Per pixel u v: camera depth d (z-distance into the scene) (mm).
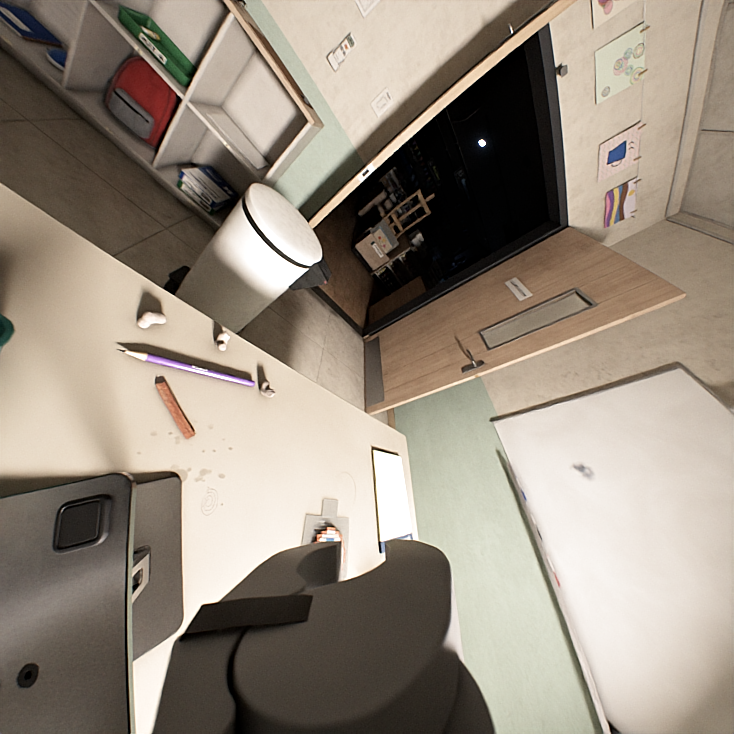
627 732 626
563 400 1371
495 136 3481
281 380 415
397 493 556
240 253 747
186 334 305
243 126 1181
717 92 983
